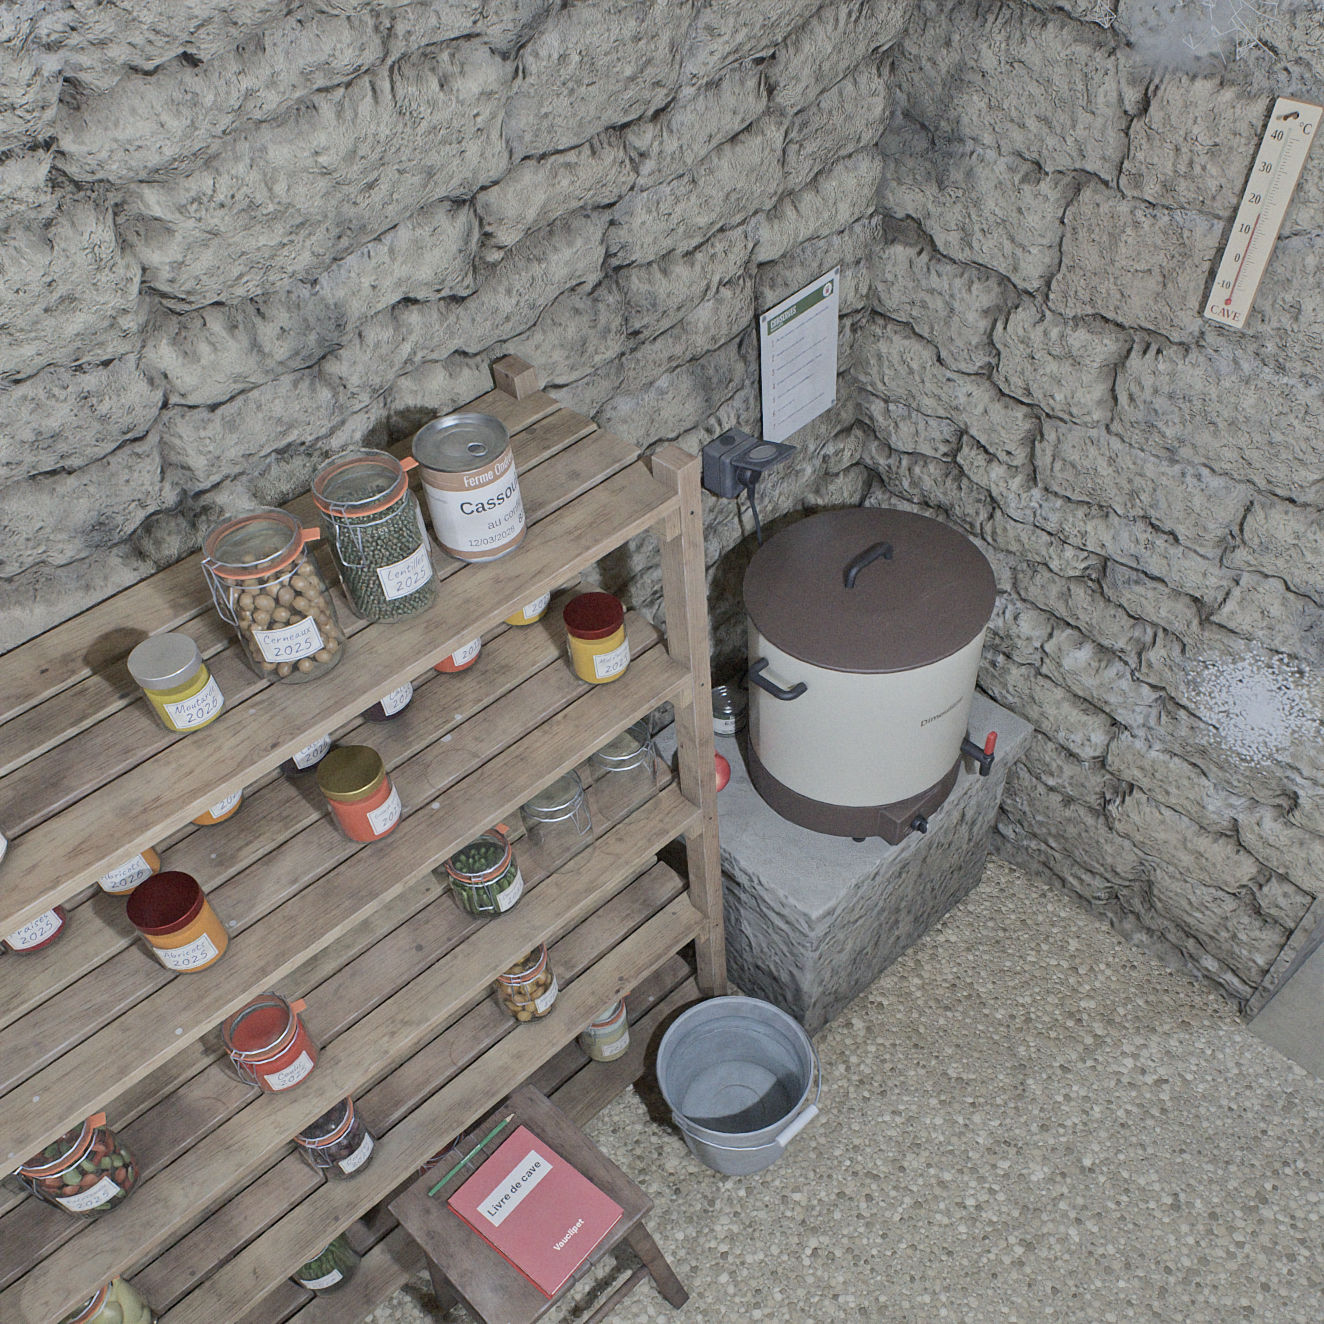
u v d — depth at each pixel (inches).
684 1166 88.13
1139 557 73.26
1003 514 79.89
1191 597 73.75
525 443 56.49
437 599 50.10
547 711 61.10
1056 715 87.01
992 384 75.33
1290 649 69.45
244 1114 61.10
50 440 45.57
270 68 39.80
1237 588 70.55
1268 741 74.31
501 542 50.92
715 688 87.05
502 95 48.06
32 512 47.92
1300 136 53.91
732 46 55.92
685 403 71.17
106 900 55.68
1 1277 56.97
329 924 53.88
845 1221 84.79
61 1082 49.98
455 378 58.55
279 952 53.15
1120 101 59.66
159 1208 58.39
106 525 50.45
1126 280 64.40
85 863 42.68
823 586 70.62
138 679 43.94
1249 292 58.93
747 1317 81.31
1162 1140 86.75
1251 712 73.94
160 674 43.80
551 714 61.41
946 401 77.42
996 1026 93.23
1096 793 90.02
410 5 42.29
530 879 68.88
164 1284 68.15
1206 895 86.99
